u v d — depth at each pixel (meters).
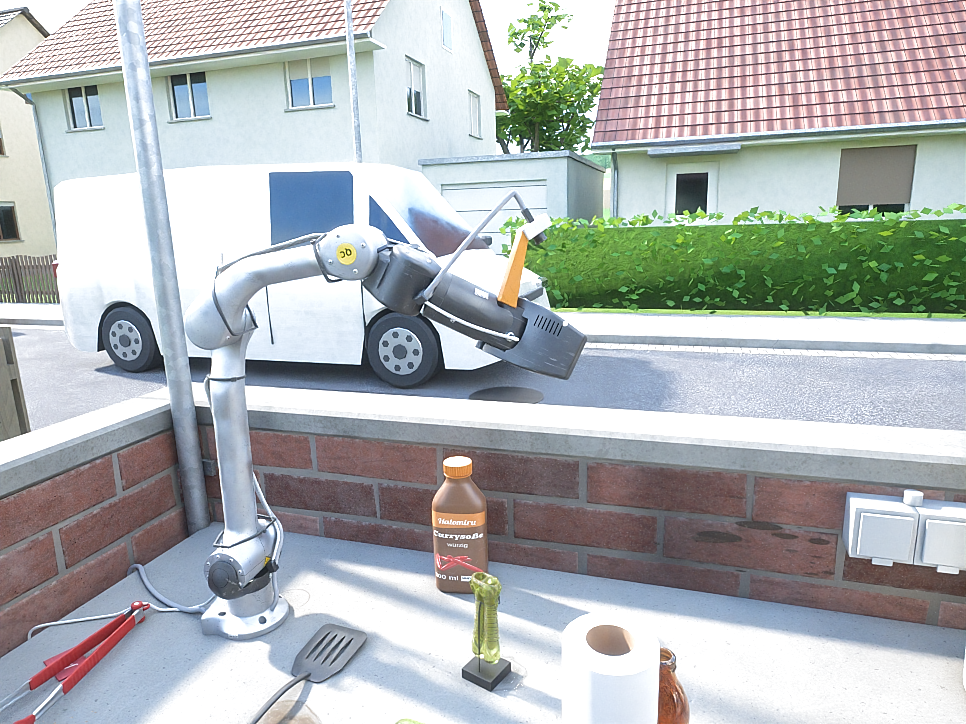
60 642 0.915
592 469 1.011
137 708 0.785
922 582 0.895
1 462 0.935
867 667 0.817
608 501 1.014
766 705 0.760
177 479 1.247
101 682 0.832
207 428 1.243
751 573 0.970
